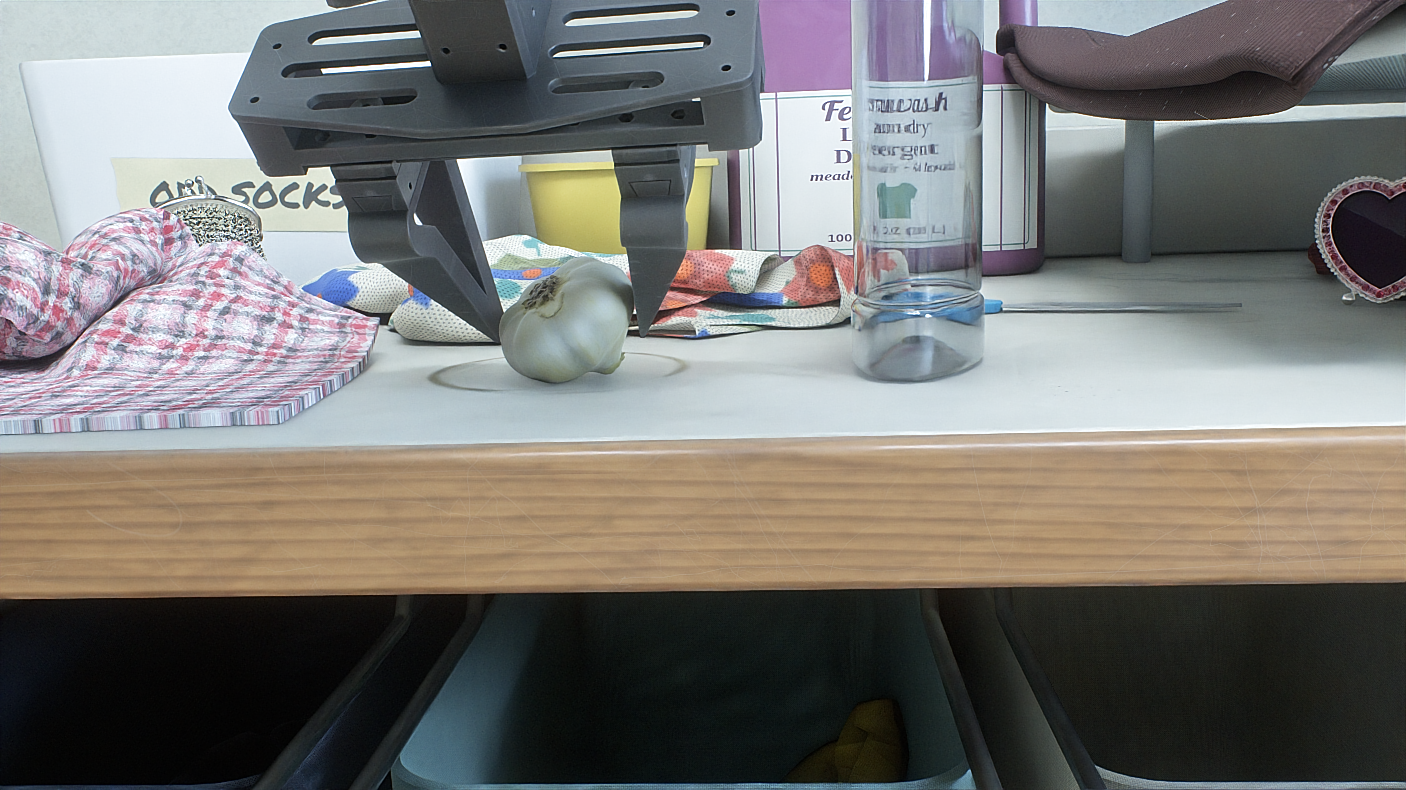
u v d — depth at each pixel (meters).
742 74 0.349
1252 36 0.388
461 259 0.439
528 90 0.357
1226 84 0.435
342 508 0.343
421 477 0.340
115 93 0.722
